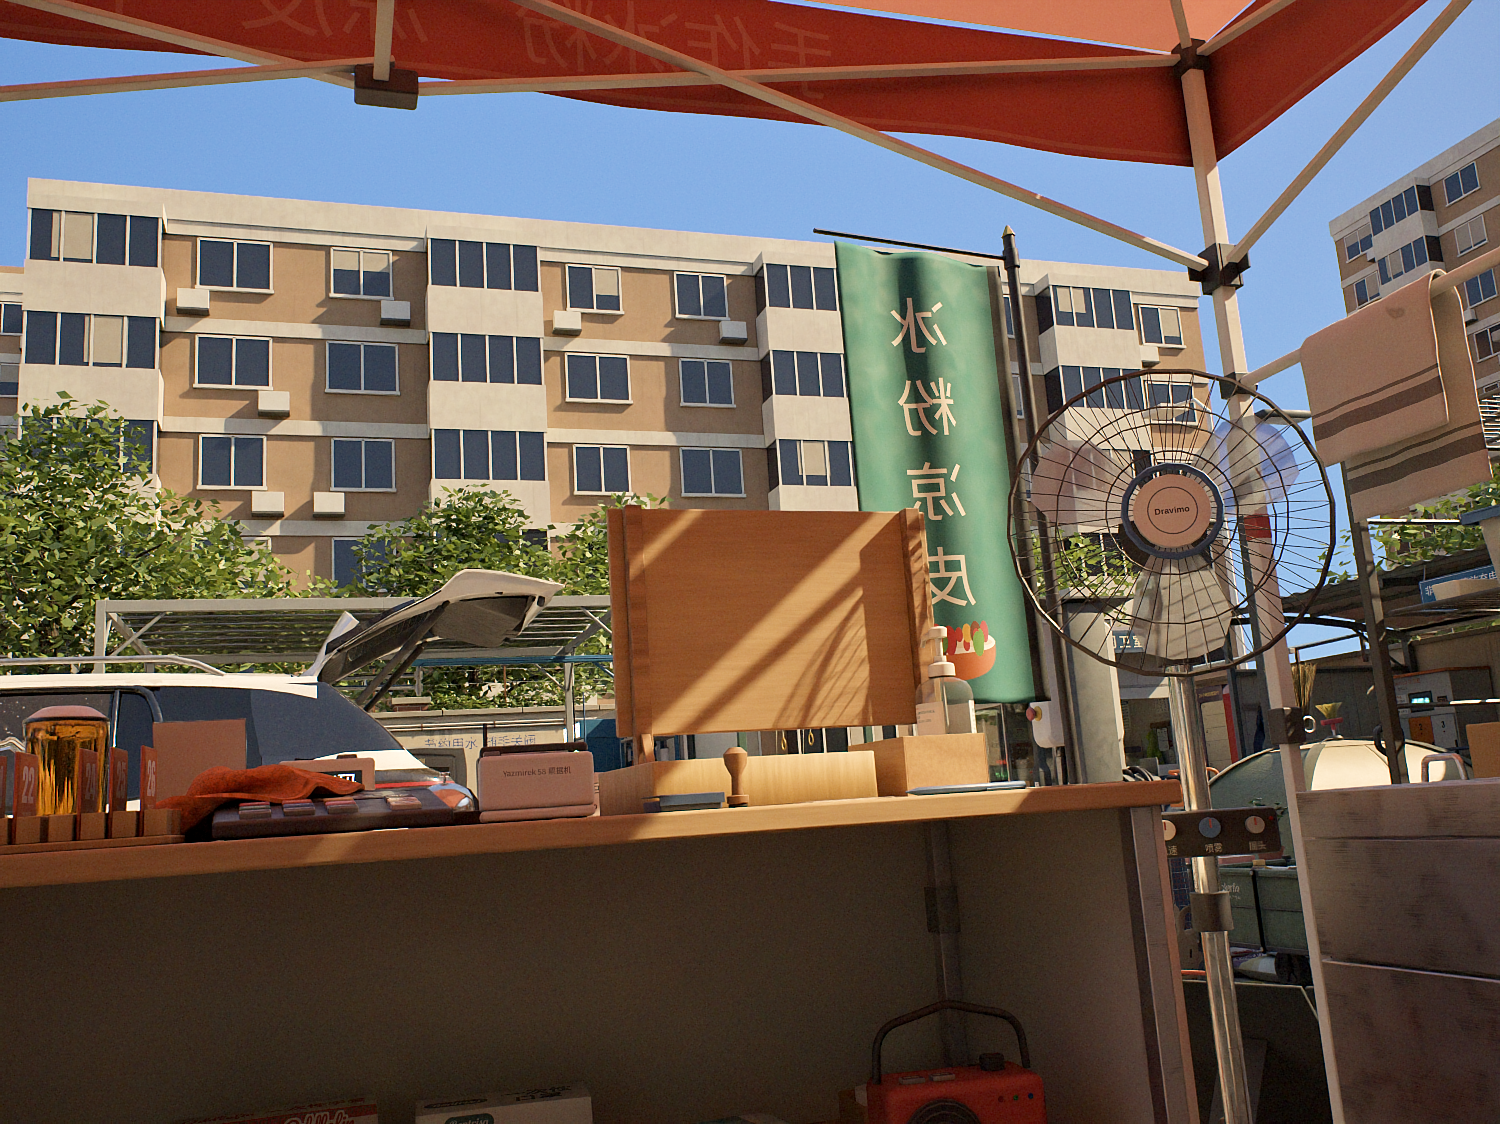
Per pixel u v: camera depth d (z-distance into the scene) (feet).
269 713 16.718
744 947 5.526
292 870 5.039
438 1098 4.829
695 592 5.631
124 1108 4.703
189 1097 4.774
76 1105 4.659
